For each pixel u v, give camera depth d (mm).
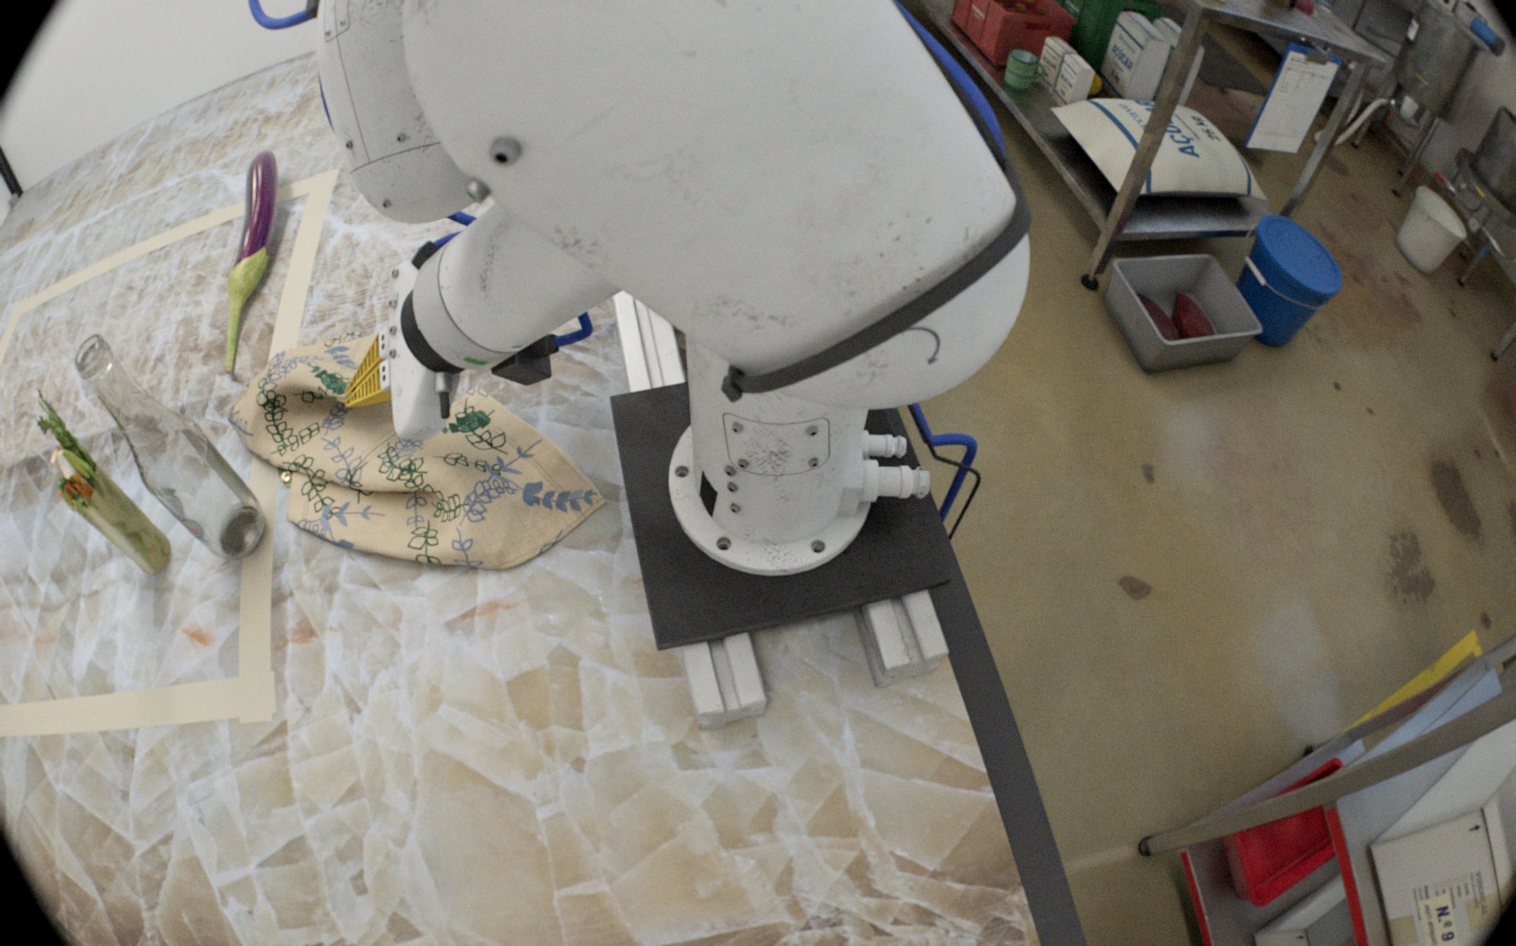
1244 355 1837
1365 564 1514
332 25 245
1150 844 1154
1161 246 2038
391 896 381
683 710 463
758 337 198
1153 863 1171
